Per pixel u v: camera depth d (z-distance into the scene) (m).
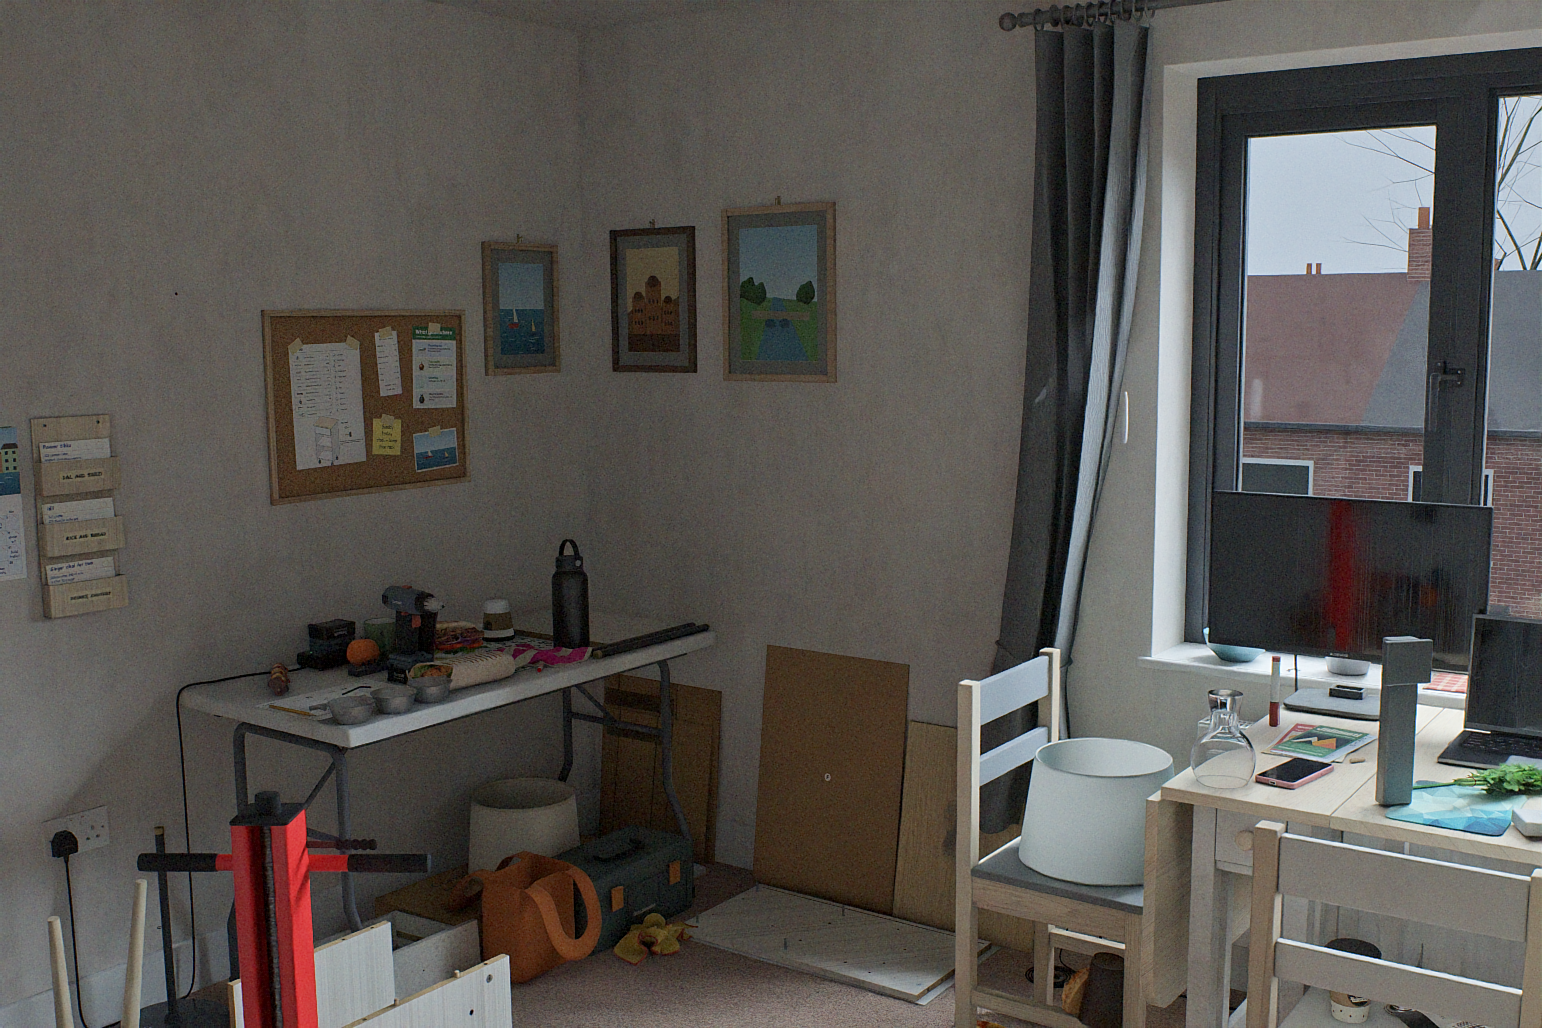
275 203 3.546
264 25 3.484
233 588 3.528
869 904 3.961
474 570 4.144
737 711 4.253
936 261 3.728
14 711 3.115
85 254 3.173
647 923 3.742
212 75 3.385
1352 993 2.071
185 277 3.369
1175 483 3.557
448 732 4.107
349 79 3.690
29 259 3.075
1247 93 3.440
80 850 3.246
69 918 3.244
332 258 3.690
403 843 4.003
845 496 3.962
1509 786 2.430
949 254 3.705
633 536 4.407
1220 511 3.109
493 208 4.107
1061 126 3.427
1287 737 2.803
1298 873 2.098
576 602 3.737
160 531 3.363
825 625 4.044
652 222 4.230
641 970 3.607
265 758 3.632
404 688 3.241
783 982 3.535
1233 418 3.559
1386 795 2.404
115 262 3.230
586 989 3.504
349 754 3.838
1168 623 3.583
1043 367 3.460
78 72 3.129
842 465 3.956
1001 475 3.689
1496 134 3.158
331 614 3.763
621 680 4.488
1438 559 2.868
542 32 4.207
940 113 3.676
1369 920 3.184
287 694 3.346
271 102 3.516
